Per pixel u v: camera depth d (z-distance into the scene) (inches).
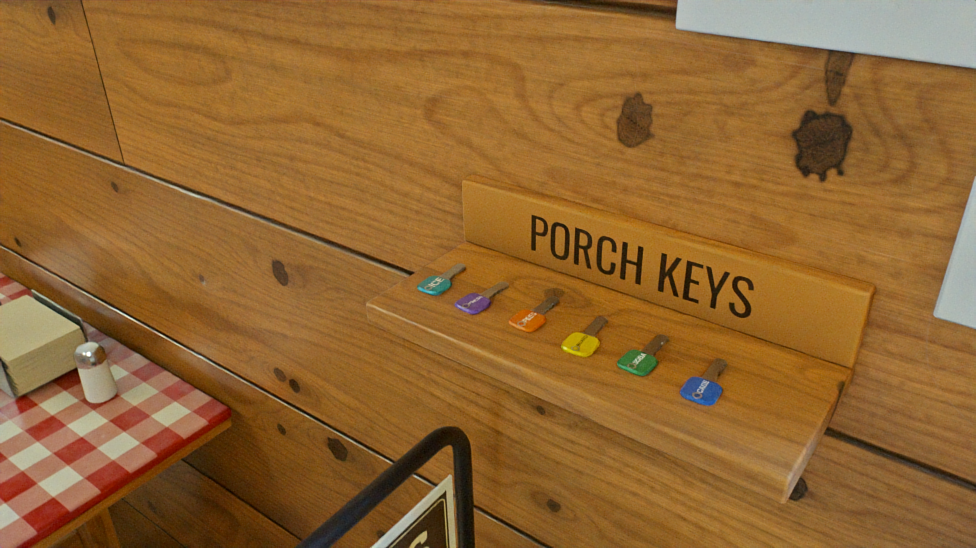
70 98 41.92
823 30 18.02
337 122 29.79
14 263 57.71
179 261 42.07
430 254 29.69
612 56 21.76
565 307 23.59
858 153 18.89
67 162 45.35
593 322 22.67
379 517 40.39
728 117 20.47
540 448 30.47
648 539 28.91
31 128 46.40
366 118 28.74
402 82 26.93
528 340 22.12
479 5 23.72
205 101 34.48
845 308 20.02
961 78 16.98
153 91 36.69
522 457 31.37
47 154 46.54
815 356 21.10
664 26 20.51
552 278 25.11
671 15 20.27
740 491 25.36
